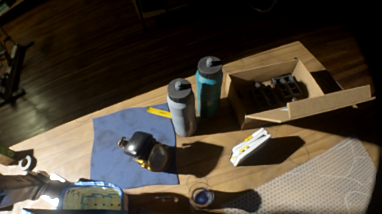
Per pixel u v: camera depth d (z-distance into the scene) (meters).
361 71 1.542
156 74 1.927
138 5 1.993
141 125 0.662
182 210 0.517
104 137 0.666
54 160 0.661
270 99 0.616
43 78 2.251
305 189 0.482
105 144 0.652
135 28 2.355
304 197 0.474
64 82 2.132
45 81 2.215
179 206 0.523
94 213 0.323
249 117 0.491
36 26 2.994
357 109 0.548
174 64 1.947
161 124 0.649
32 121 1.953
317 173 0.493
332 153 0.508
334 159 0.499
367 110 1.367
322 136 0.535
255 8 2.105
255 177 0.522
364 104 1.396
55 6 3.220
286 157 0.530
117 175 0.594
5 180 0.275
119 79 1.987
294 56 0.686
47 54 2.483
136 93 1.860
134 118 0.680
